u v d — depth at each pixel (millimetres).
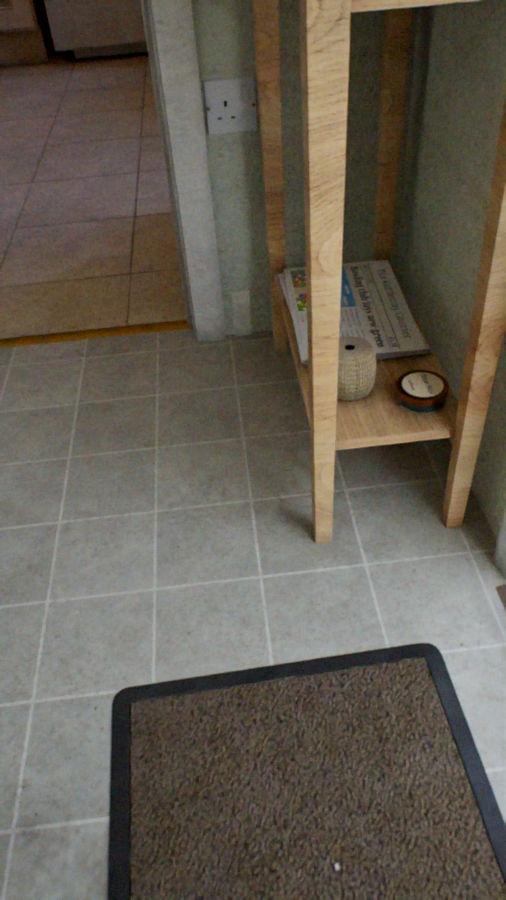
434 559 1010
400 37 1055
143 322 1538
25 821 776
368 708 843
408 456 1172
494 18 841
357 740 815
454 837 733
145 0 1104
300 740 819
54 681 902
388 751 803
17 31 3216
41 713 870
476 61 908
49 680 903
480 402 889
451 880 704
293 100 1185
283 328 1380
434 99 1083
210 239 1317
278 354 1415
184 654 919
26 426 1293
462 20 939
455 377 1129
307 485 1136
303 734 824
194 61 1117
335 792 773
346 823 749
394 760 795
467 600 955
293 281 1236
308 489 1129
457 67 975
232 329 1472
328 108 634
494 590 964
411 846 729
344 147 660
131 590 1002
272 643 924
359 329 1110
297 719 838
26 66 3289
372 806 760
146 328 1513
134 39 3201
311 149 657
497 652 894
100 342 1488
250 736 826
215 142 1218
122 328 1519
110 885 723
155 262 1744
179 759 811
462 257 1037
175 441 1236
